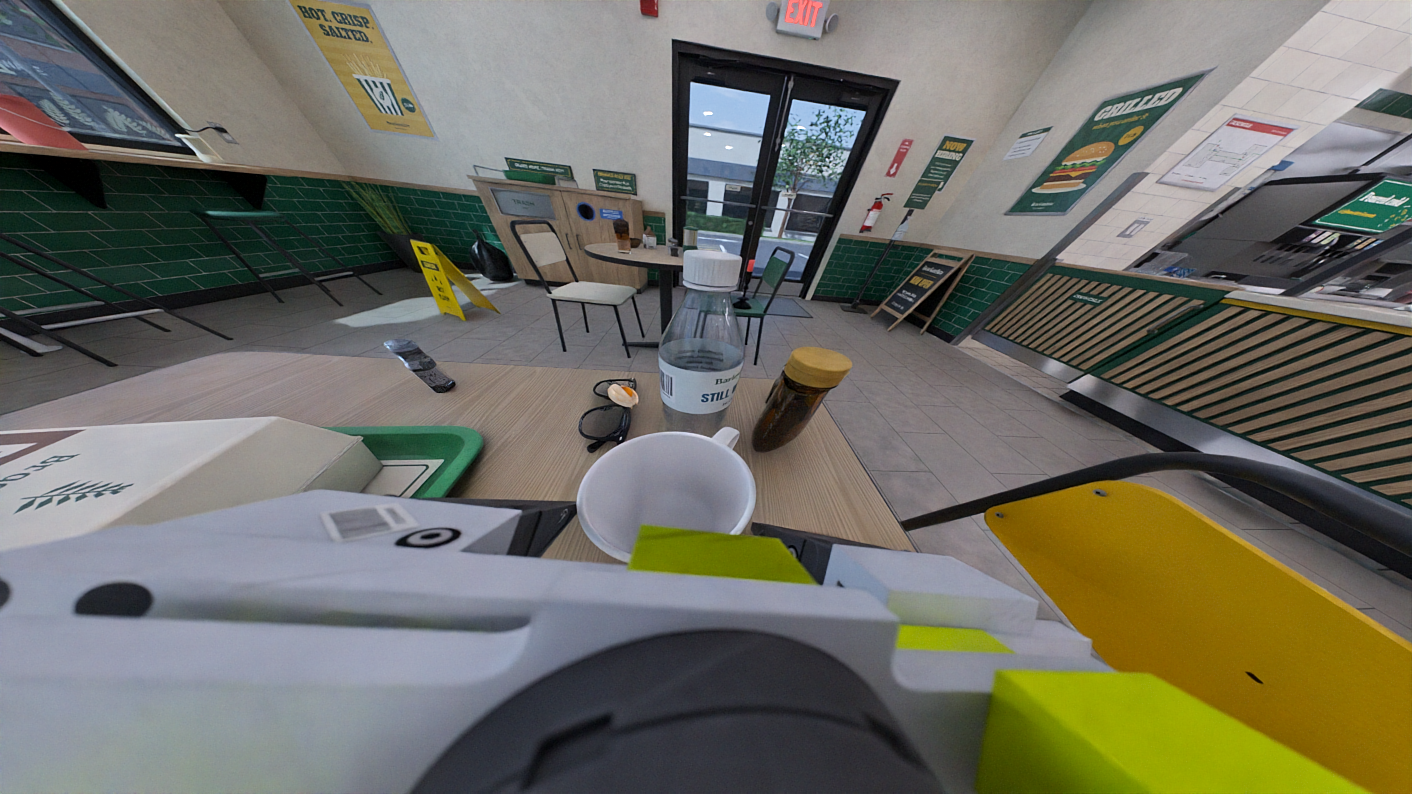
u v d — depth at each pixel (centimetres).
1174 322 142.8
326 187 230.3
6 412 94.7
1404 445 94.7
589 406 29.7
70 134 139.0
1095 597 25.9
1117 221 175.3
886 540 20.1
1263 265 232.2
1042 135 202.6
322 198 228.4
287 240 211.0
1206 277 236.6
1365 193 183.1
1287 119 138.5
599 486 13.5
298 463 15.4
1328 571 94.3
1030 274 203.3
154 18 155.1
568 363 160.6
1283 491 19.2
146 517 10.8
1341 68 125.1
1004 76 206.7
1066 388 202.3
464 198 260.4
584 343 184.9
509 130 224.2
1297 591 18.1
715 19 183.5
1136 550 24.4
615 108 215.6
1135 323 154.7
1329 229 204.6
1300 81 128.1
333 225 236.5
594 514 12.4
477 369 33.5
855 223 286.2
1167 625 22.4
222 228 182.0
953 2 180.2
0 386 104.0
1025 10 183.4
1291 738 17.5
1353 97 132.7
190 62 166.7
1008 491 33.5
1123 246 188.3
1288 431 113.1
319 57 192.4
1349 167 209.5
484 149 233.2
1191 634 21.4
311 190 221.7
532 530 7.6
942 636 5.4
